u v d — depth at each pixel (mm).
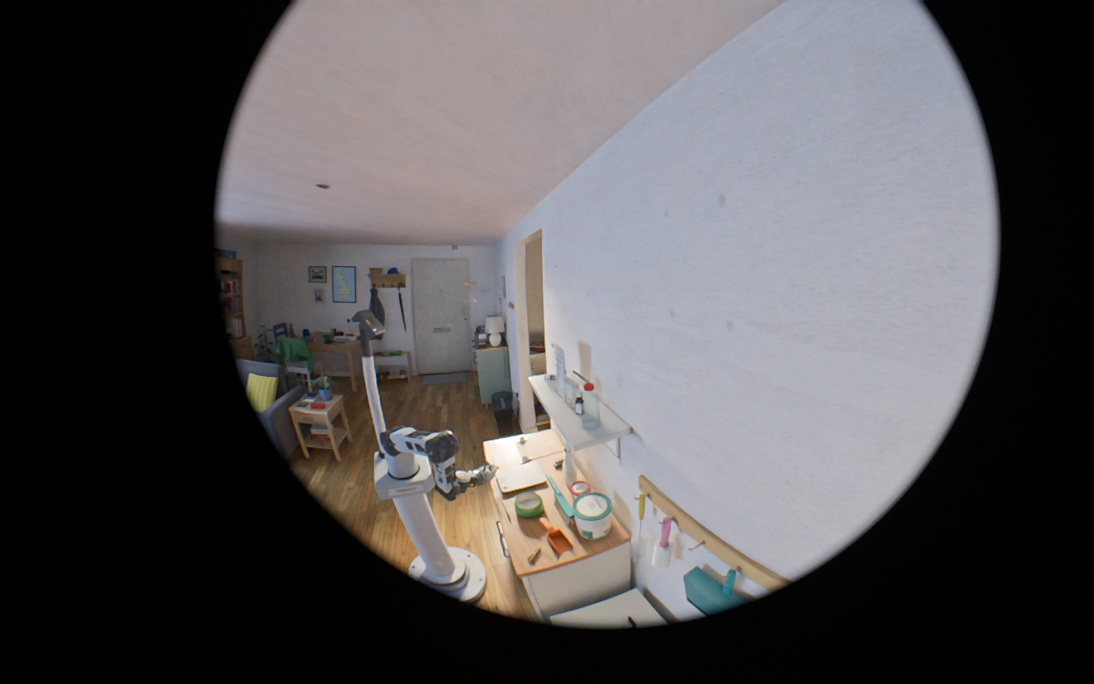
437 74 525
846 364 294
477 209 1915
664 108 673
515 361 2832
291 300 2998
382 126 688
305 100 455
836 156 321
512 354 3021
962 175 166
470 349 4489
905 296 235
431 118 702
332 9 260
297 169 812
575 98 690
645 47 510
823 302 338
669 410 626
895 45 212
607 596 603
